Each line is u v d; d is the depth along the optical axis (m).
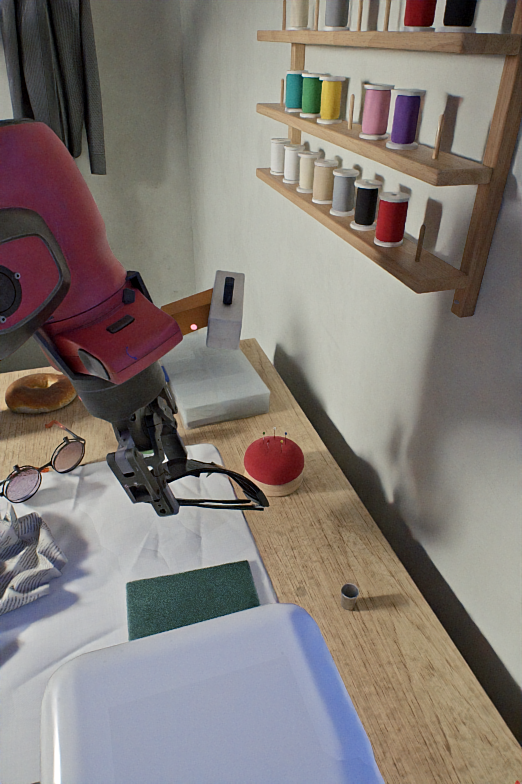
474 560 0.535
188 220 1.658
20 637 0.507
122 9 1.326
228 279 0.412
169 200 1.609
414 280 0.445
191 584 0.552
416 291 0.445
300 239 0.839
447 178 0.397
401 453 0.643
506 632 0.503
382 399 0.667
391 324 0.617
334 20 0.532
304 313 0.874
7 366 1.729
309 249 0.811
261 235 1.023
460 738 0.439
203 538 0.610
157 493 0.476
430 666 0.490
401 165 0.435
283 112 0.659
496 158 0.401
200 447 0.743
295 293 0.898
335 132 0.536
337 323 0.758
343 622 0.527
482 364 0.477
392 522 0.694
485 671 0.546
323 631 0.518
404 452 0.635
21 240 0.330
